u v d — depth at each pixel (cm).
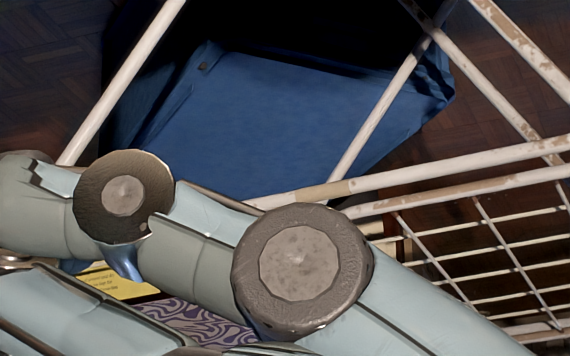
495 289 357.1
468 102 255.8
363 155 205.5
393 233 298.2
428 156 278.3
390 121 194.8
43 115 257.9
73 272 28.3
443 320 19.0
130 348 20.0
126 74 123.2
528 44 111.2
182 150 202.8
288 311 19.7
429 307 19.2
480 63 241.7
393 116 193.3
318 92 186.0
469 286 354.5
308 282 19.8
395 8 189.3
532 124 265.1
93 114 122.5
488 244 326.1
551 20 228.1
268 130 196.9
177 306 134.0
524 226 315.5
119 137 213.9
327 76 181.8
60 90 248.6
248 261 20.2
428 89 185.6
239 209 21.8
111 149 217.2
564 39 234.2
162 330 20.3
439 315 19.1
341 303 19.6
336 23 181.0
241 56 176.2
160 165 21.5
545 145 102.6
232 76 181.3
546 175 103.7
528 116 261.8
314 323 19.6
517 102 256.2
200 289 20.8
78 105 254.3
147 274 21.3
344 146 202.4
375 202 108.9
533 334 143.1
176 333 20.2
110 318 21.1
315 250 20.0
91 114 122.6
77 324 21.1
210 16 177.2
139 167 21.5
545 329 144.8
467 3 222.5
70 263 27.8
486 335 19.0
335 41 181.5
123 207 21.2
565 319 144.3
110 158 21.7
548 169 103.8
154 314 136.1
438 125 264.8
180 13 194.4
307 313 19.6
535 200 301.0
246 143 200.9
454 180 289.9
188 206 21.3
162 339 20.1
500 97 154.5
